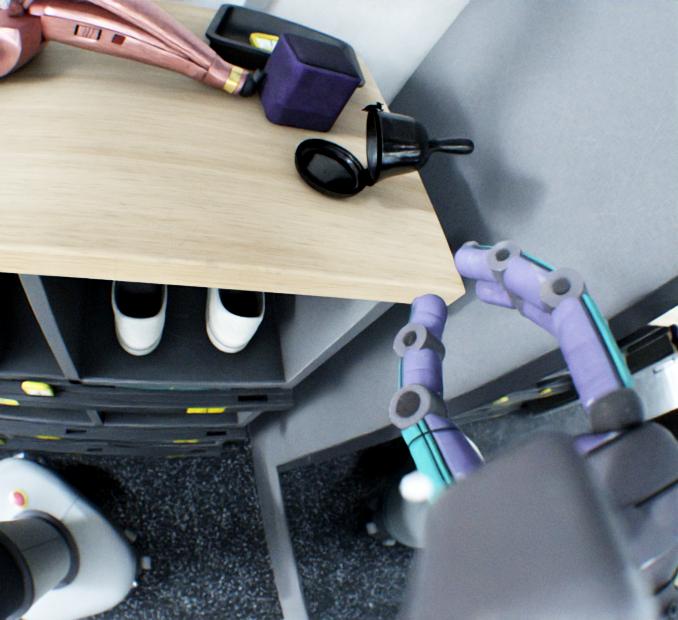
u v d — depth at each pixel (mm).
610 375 62
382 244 261
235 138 245
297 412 771
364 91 381
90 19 168
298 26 346
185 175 209
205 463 1015
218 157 229
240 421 723
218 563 876
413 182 324
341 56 254
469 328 395
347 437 594
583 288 76
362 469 521
